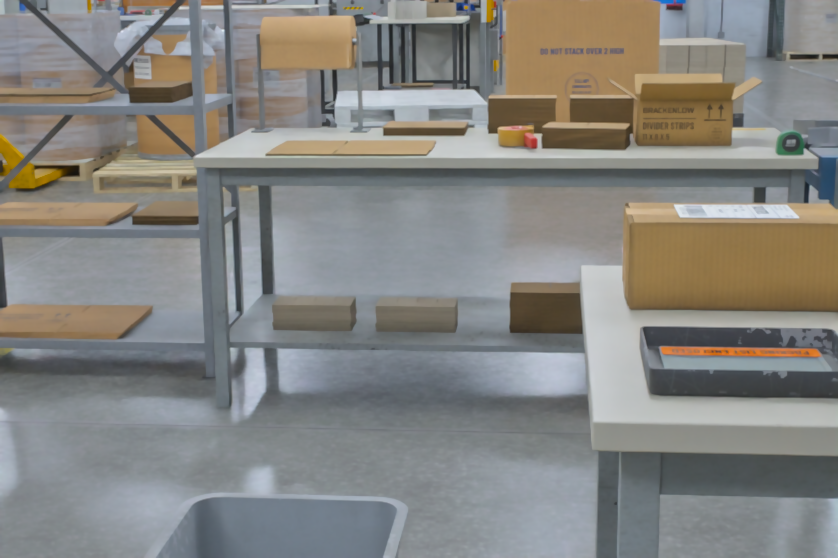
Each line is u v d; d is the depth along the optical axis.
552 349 4.130
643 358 1.510
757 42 22.044
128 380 4.530
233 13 10.027
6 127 9.223
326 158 3.998
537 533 3.246
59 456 3.811
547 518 3.336
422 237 6.976
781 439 1.329
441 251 6.613
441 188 8.597
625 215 1.852
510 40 9.005
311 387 4.430
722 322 1.719
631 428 1.341
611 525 2.084
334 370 4.619
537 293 4.254
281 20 4.579
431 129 4.496
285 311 4.342
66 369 4.667
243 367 4.667
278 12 9.831
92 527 3.312
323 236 7.033
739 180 3.934
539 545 3.178
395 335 4.276
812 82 16.698
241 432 3.996
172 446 3.882
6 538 3.252
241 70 10.026
